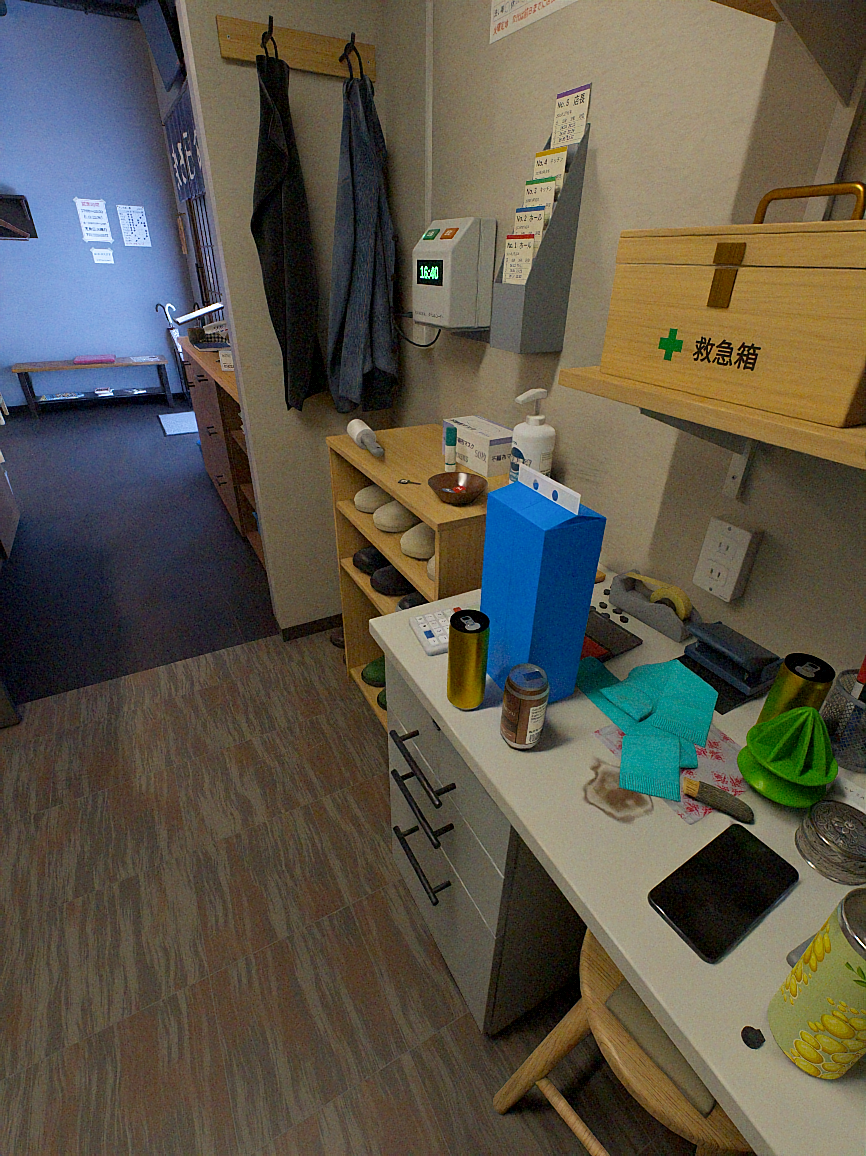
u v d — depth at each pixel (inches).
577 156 35.95
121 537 109.81
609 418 39.77
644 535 39.42
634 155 33.18
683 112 29.99
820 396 18.87
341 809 56.43
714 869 21.44
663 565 38.52
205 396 105.79
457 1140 35.24
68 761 61.11
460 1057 38.96
